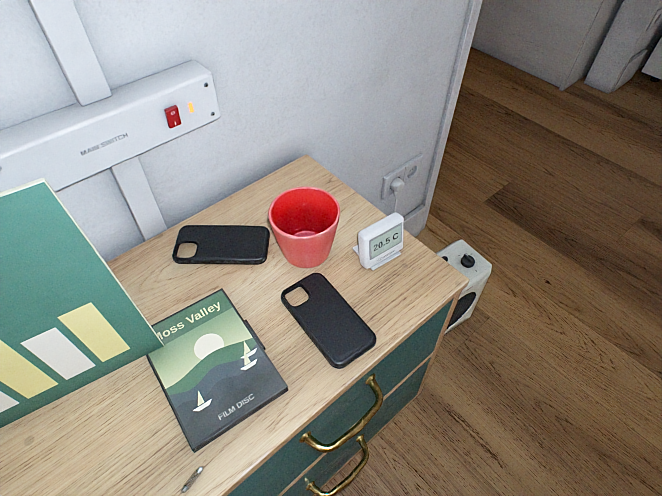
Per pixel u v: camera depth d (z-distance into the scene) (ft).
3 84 1.750
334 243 2.560
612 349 4.404
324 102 2.978
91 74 1.873
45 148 1.819
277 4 2.322
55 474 1.817
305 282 2.344
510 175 5.942
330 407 2.144
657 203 5.632
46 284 1.531
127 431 1.916
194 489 1.782
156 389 2.028
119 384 2.042
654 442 3.880
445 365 4.283
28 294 1.522
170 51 2.095
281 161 3.037
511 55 7.405
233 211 2.710
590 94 7.099
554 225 5.399
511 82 7.313
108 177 2.261
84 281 1.604
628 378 4.225
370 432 3.175
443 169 6.011
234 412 1.918
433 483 3.659
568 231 5.341
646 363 4.319
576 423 3.965
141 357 2.123
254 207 2.732
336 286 2.377
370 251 2.348
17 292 1.495
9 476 1.814
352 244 2.556
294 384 2.044
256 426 1.929
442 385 4.162
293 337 2.190
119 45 1.936
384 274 2.427
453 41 3.552
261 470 1.998
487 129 6.551
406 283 2.391
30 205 1.317
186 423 1.890
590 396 4.115
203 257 2.440
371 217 2.686
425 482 3.663
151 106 2.008
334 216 2.352
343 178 3.654
